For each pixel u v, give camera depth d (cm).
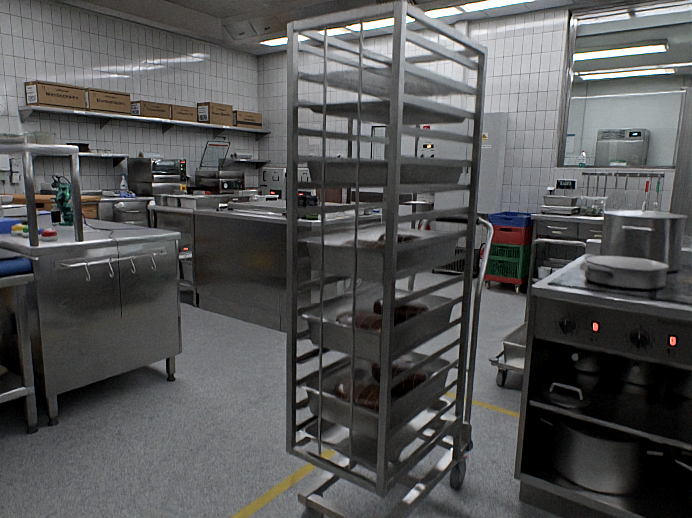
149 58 650.3
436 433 174.9
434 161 150.4
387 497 198.8
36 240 228.9
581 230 489.2
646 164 772.9
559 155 557.4
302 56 743.2
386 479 145.5
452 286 565.5
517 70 565.3
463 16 574.0
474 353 201.1
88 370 256.8
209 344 364.9
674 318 150.9
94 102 570.3
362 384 166.5
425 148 632.5
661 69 671.5
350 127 708.1
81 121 591.1
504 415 268.0
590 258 189.5
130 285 270.0
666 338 152.7
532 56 554.0
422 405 164.8
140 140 654.0
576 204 546.7
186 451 227.7
